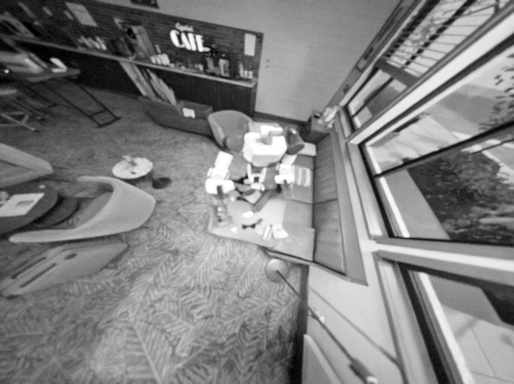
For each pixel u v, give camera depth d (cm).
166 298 110.7
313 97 264.5
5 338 89.6
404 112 98.9
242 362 94.9
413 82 90.4
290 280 128.6
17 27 232.1
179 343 96.9
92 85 311.8
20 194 111.9
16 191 113.0
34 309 98.8
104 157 195.9
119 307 104.5
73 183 164.7
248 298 116.8
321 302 96.8
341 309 80.2
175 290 114.5
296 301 119.4
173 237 140.1
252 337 102.9
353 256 79.0
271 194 108.1
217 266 128.7
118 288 111.1
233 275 125.8
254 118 326.3
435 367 47.1
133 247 130.4
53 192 116.2
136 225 117.1
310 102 275.2
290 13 172.2
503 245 43.6
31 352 87.4
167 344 96.0
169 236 140.2
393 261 69.6
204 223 153.0
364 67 172.0
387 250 68.4
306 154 184.4
